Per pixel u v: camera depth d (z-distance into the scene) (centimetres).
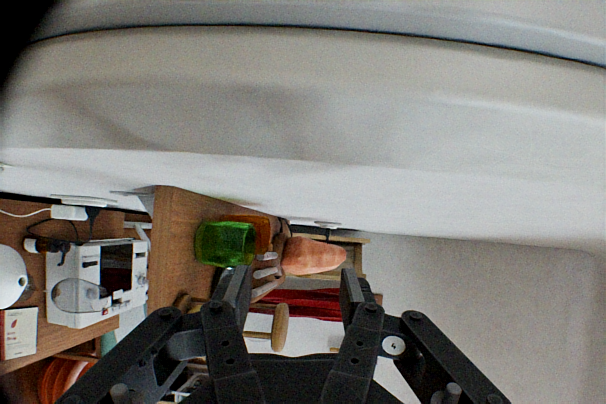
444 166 10.5
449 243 196.1
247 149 10.3
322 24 5.7
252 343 196.6
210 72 5.7
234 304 14.1
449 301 196.4
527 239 102.9
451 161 9.8
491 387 10.4
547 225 44.7
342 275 17.7
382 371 196.8
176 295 36.4
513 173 10.5
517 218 39.0
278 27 5.7
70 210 62.8
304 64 5.7
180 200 35.7
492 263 196.3
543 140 7.0
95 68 5.6
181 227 36.5
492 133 7.0
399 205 35.9
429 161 10.0
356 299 14.9
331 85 5.7
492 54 5.7
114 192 44.8
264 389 9.7
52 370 150.1
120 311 91.7
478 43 5.8
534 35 5.3
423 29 5.6
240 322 14.7
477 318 196.5
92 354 161.3
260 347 196.6
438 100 5.8
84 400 8.2
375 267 196.2
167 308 12.5
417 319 13.5
